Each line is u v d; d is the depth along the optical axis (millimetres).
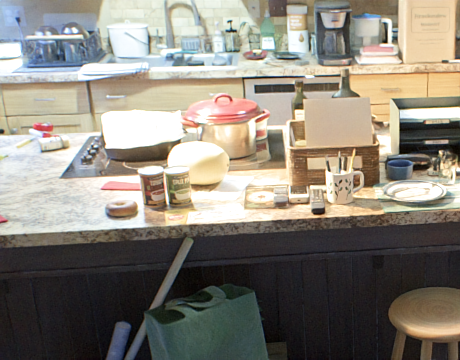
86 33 4397
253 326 2328
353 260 2749
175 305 2308
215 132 2765
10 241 2188
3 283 2541
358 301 2819
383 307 2847
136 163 2763
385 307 2848
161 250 2307
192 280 2672
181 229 2260
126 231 2234
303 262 2719
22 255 2241
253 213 2342
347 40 4585
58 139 2911
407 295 2508
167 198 2454
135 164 2753
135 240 2280
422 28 4494
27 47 4697
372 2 4949
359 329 2867
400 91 4590
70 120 4335
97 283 2620
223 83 4396
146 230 2243
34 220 2276
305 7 4776
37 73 4213
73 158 2813
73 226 2236
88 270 2285
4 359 2673
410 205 2406
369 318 2855
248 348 2332
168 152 2849
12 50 4606
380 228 2400
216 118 2721
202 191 2514
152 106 4380
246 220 2290
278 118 4535
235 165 2751
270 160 2809
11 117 4274
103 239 2232
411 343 2930
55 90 4257
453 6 4478
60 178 2615
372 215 2345
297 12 4752
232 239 2331
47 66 4325
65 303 2629
